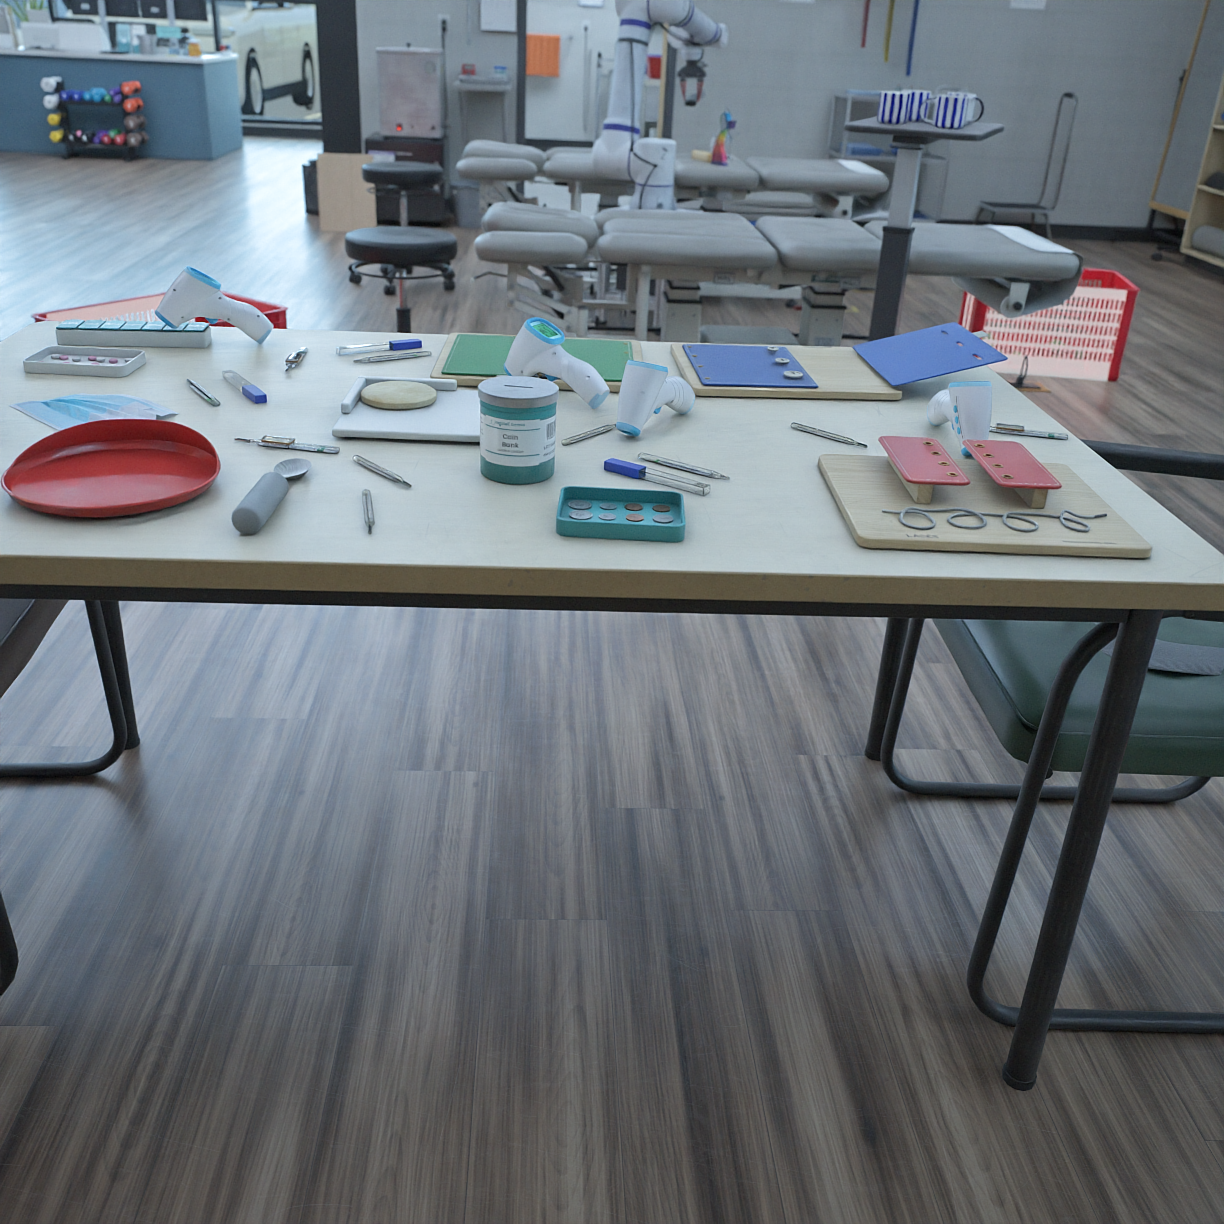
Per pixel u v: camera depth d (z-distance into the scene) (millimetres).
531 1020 1613
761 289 5729
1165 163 7852
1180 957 1783
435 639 2576
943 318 5721
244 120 11817
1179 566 1209
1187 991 1719
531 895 1842
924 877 1925
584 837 1978
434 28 7443
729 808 2070
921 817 2072
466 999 1642
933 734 2319
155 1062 1521
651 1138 1452
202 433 1442
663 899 1848
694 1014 1637
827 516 1289
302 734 2218
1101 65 7700
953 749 2273
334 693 2355
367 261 3978
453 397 1574
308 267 6132
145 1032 1565
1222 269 7081
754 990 1682
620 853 1945
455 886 1853
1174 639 1689
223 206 7803
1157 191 7929
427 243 3975
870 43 7586
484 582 1142
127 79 9647
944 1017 1652
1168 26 7616
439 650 2533
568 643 2587
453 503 1274
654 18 4925
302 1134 1435
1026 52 7647
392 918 1782
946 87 7630
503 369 1695
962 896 1886
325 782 2085
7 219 7000
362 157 7024
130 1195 1351
